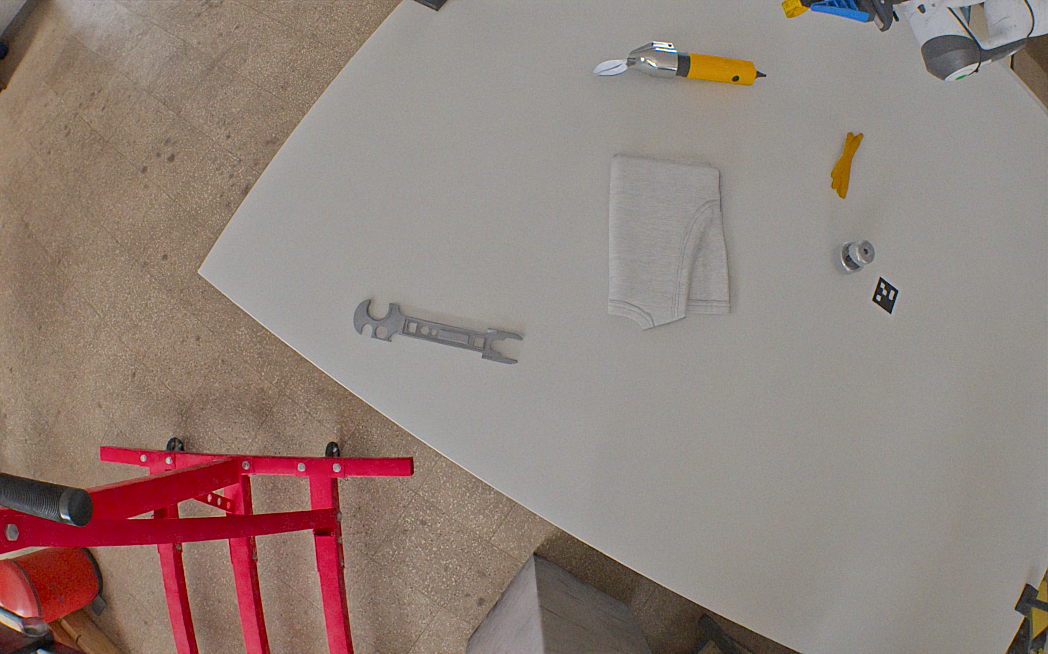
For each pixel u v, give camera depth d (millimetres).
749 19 769
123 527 703
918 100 753
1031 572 609
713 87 745
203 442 1410
